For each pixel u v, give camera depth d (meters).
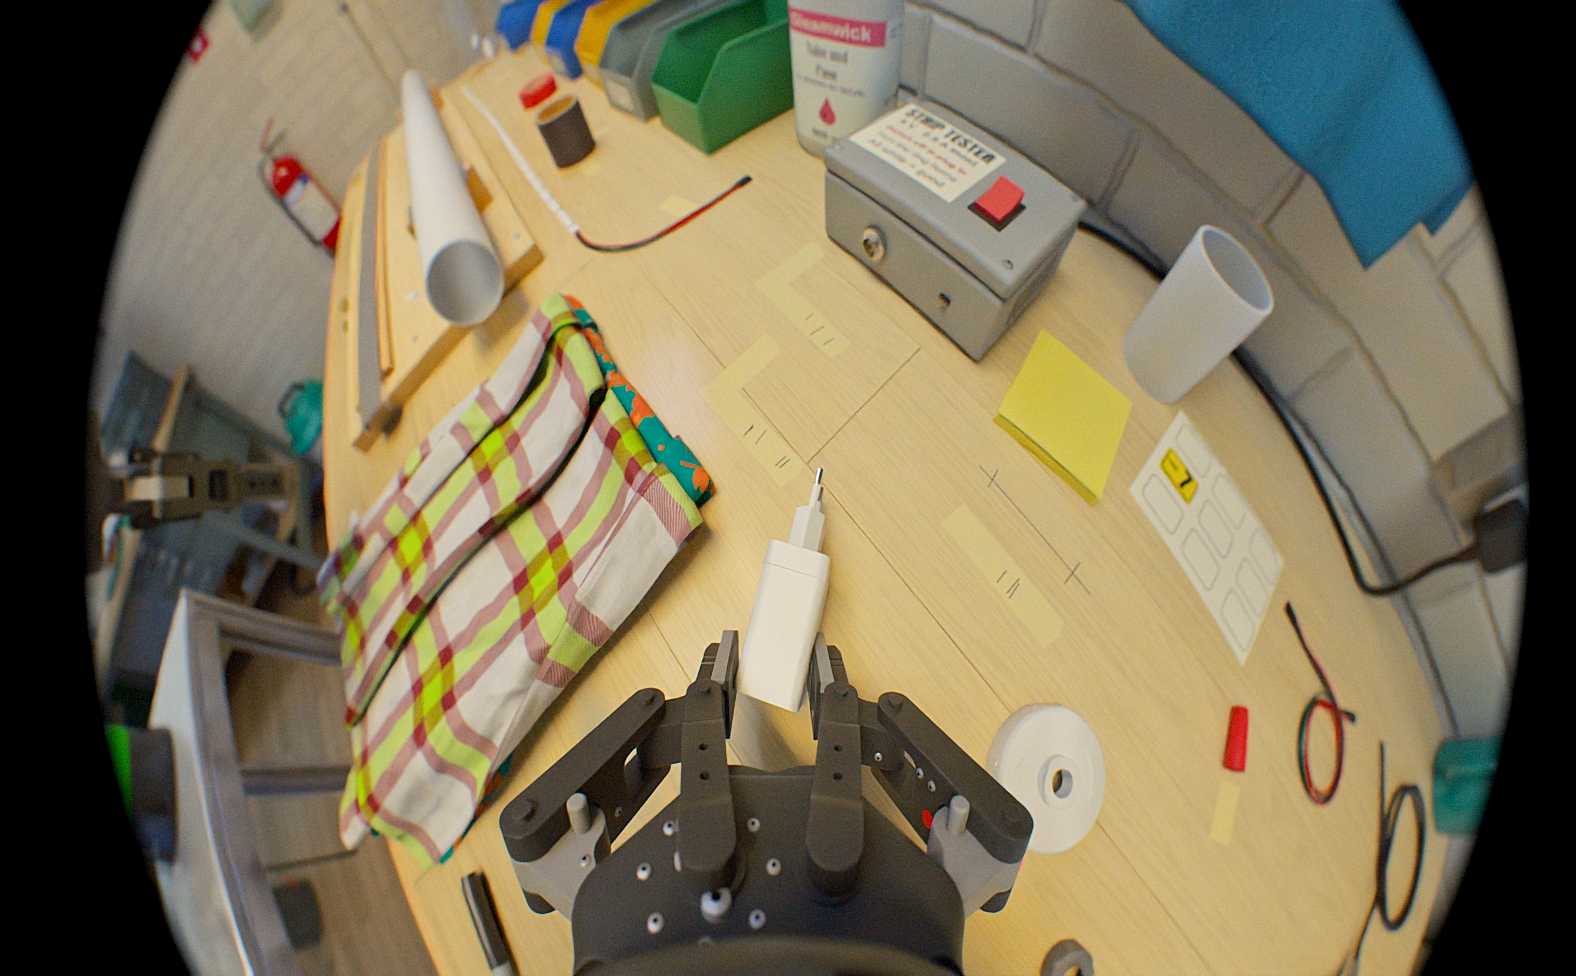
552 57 0.429
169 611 0.732
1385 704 0.134
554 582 0.184
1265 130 0.109
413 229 0.272
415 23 0.780
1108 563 0.192
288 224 0.789
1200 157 0.184
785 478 0.219
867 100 0.249
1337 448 0.181
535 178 0.350
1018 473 0.212
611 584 0.175
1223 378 0.224
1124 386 0.225
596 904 0.058
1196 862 0.138
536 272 0.296
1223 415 0.215
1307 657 0.159
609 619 0.177
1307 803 0.132
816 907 0.063
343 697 1.054
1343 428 0.171
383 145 0.476
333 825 0.893
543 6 0.446
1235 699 0.161
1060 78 0.232
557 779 0.082
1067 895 0.145
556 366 0.227
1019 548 0.199
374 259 0.313
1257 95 0.104
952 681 0.182
